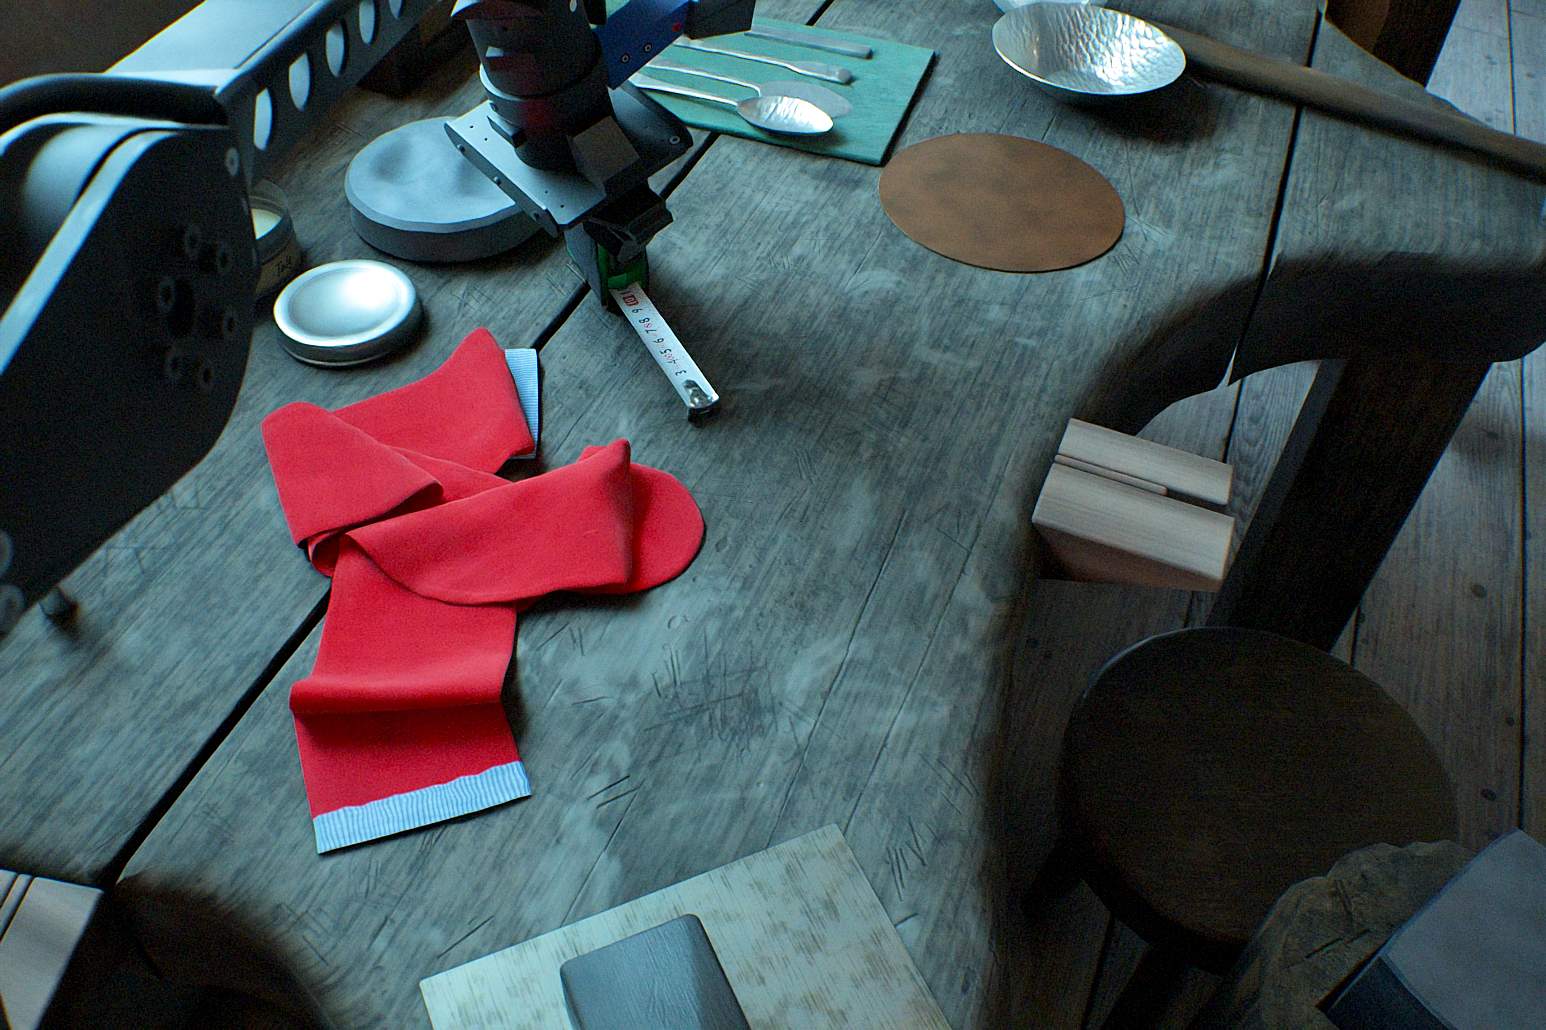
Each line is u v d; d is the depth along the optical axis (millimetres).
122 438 242
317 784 551
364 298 753
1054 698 1574
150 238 244
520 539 635
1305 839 946
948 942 514
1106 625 1653
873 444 703
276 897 518
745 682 596
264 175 342
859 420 716
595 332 759
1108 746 995
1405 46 1665
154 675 587
